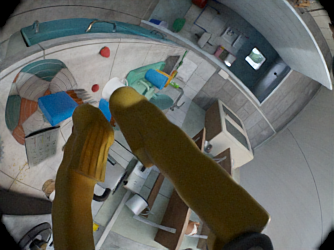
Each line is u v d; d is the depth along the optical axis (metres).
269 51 1.528
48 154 0.163
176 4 1.198
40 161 0.136
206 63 1.164
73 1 0.214
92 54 0.177
